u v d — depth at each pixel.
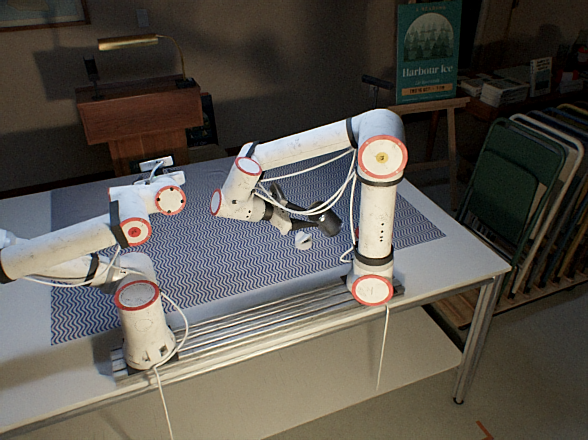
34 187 3.719
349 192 2.235
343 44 4.137
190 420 1.930
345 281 1.670
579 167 2.344
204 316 1.605
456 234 1.964
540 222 2.435
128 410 1.970
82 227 1.150
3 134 3.453
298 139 1.375
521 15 4.566
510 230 2.470
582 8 4.025
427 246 1.901
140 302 1.294
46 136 3.572
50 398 1.357
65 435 1.886
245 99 4.039
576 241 2.587
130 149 2.669
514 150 2.435
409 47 3.022
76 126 3.618
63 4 3.188
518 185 2.356
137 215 1.158
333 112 4.447
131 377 1.391
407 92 3.122
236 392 2.033
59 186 3.791
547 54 4.409
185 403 1.993
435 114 3.781
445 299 2.601
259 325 1.516
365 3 4.027
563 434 2.126
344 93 4.390
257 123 4.197
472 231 2.731
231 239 1.948
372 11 4.089
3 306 1.654
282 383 2.067
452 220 2.045
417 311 2.404
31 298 1.684
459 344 2.535
